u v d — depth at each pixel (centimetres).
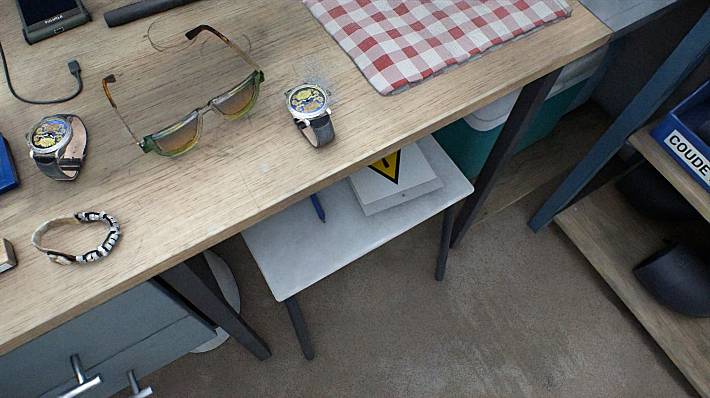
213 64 55.4
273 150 50.0
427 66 54.5
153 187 47.7
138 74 54.6
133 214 46.3
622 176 122.0
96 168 48.7
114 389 66.4
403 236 127.4
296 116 46.3
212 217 46.3
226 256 124.1
